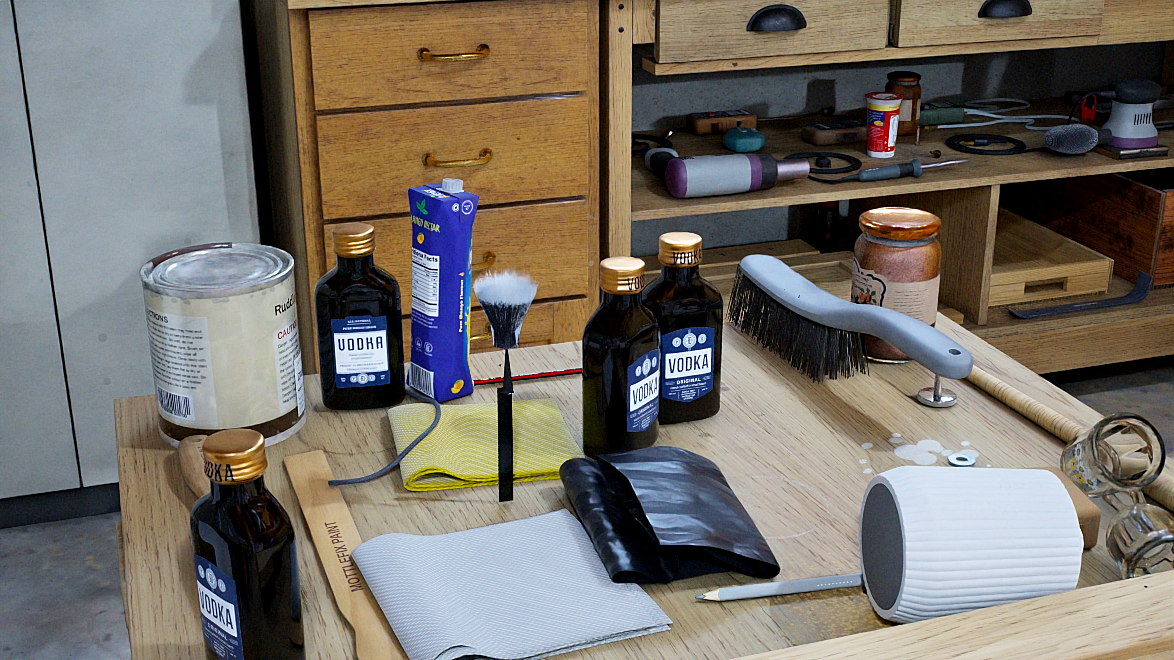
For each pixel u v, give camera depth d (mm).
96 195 2251
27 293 2269
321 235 2212
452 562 883
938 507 790
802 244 3065
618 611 837
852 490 988
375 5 2115
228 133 2283
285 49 2170
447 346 1109
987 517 792
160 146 2256
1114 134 2675
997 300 2750
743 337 1252
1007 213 3112
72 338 2316
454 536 916
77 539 2378
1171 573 811
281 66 2246
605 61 2267
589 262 2370
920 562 783
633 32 2246
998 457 1034
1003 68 3184
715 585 874
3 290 2256
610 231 2350
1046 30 2468
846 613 845
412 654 791
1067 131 2641
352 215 2197
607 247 2367
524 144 2245
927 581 784
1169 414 2820
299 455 1032
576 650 810
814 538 927
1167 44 3255
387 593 842
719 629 830
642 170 2604
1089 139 2649
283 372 1051
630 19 2237
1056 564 794
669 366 1063
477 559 890
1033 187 3163
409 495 983
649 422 1034
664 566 881
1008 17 2435
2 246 2232
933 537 783
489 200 2258
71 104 2193
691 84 2963
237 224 2337
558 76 2224
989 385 1130
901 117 2816
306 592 846
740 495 982
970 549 785
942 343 1029
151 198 2279
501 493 969
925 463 1023
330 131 2142
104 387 2359
